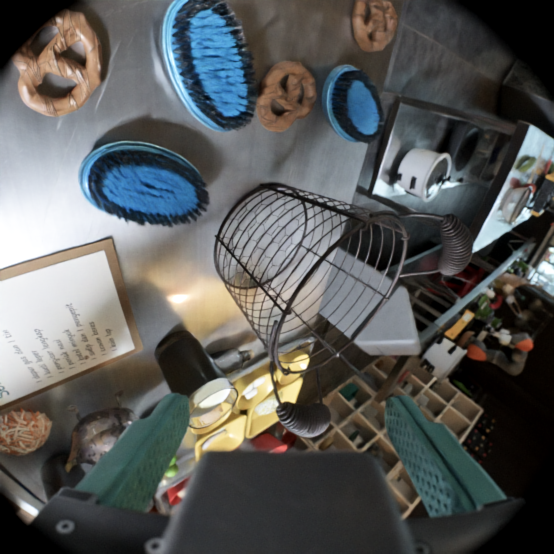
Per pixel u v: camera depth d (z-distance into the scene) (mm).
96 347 333
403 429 117
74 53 184
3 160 193
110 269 295
